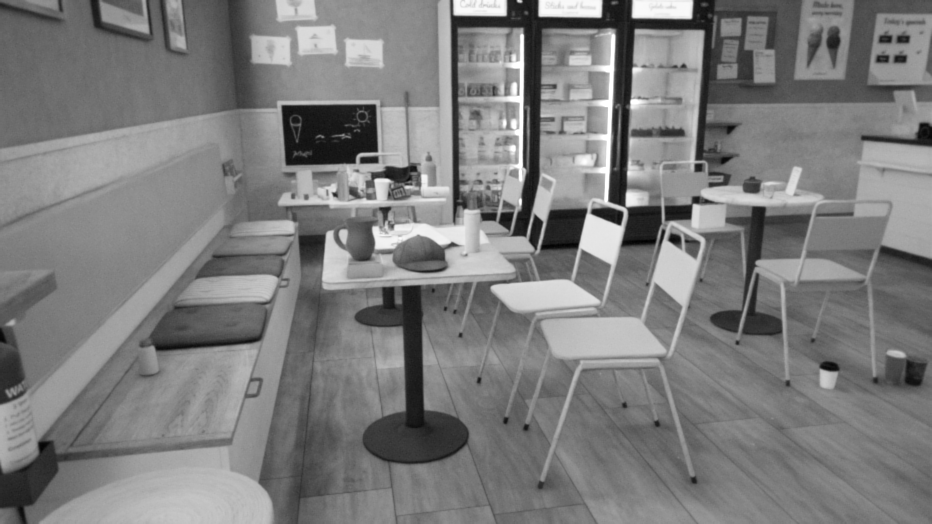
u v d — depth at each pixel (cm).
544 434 266.4
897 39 657.0
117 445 169.3
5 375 141.0
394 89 583.1
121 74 267.3
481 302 433.0
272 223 431.2
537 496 225.7
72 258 193.7
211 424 179.7
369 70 575.5
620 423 274.8
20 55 183.1
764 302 430.0
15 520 166.0
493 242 386.2
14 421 143.6
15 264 161.3
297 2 552.0
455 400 296.0
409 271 215.2
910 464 243.7
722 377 318.2
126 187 247.6
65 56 213.3
